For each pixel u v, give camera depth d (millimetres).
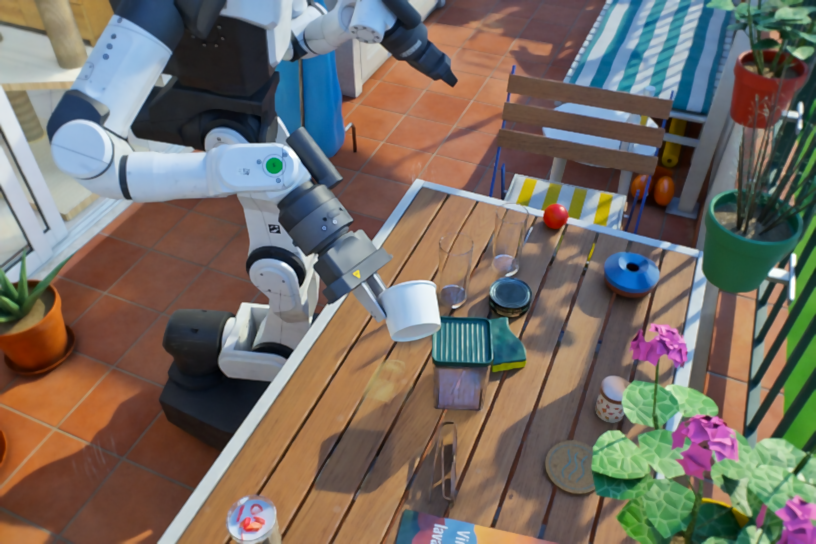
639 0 3372
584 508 1079
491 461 1139
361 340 1328
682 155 3042
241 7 1095
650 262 1405
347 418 1201
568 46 3804
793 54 1456
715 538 660
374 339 1330
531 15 4089
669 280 1443
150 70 972
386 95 3428
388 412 1209
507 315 1361
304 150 987
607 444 700
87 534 1808
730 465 691
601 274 1457
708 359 1427
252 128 1368
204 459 1966
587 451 1143
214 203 2811
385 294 989
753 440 1200
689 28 3144
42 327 2068
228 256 2581
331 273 967
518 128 3205
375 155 3053
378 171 2966
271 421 1197
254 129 1370
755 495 666
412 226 1572
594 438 1170
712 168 2807
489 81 3524
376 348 1314
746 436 1206
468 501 1088
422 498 1092
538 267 1473
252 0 1098
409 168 2981
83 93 938
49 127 927
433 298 993
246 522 946
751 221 1189
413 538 1041
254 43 1180
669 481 691
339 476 1121
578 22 4019
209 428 1867
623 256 1411
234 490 1104
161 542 1044
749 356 1427
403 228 1567
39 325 2057
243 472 1127
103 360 2227
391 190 2869
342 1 1340
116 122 963
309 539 1045
